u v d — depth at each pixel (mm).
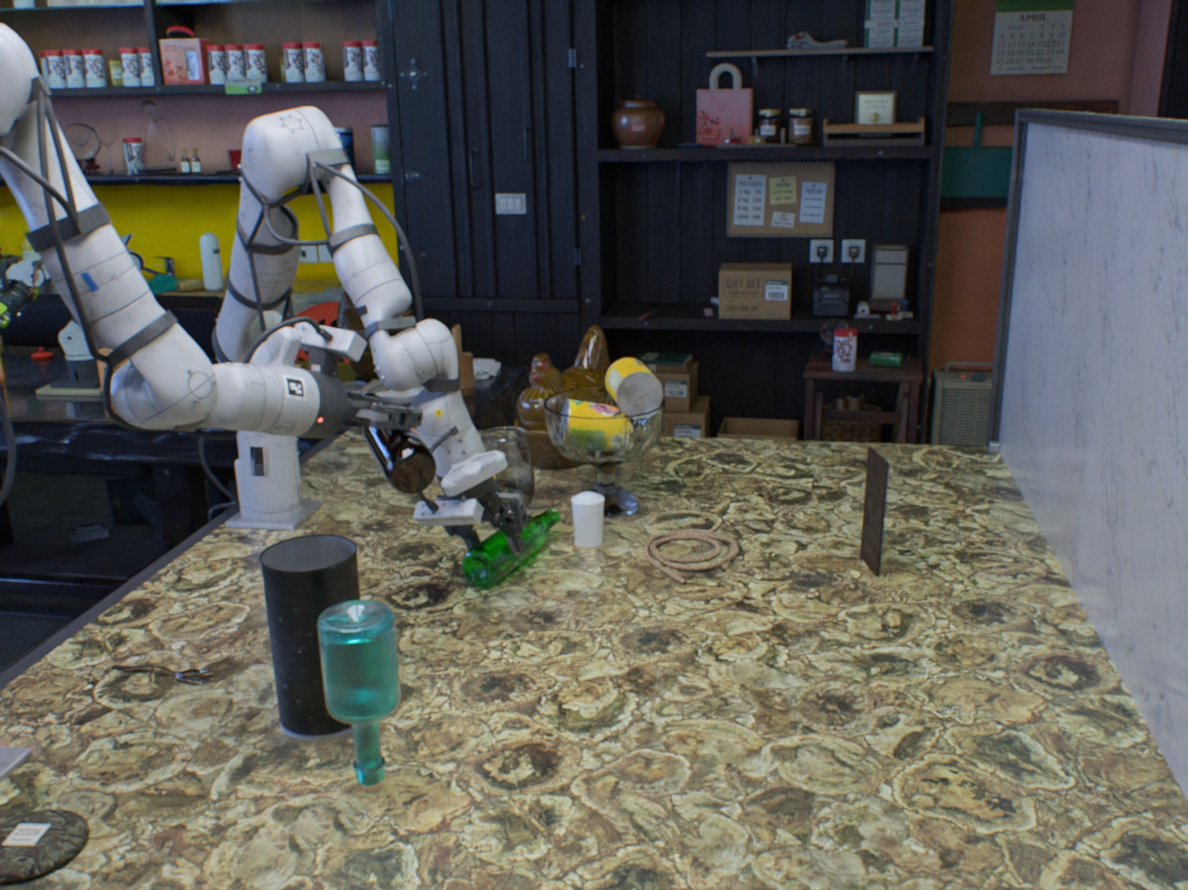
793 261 4370
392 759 1168
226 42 4523
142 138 4735
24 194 993
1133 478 1279
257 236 1510
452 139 4129
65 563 3828
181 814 1085
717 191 4343
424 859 1013
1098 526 1416
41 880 996
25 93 929
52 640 1450
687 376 4304
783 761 1150
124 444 2799
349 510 1879
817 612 1477
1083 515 1490
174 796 1113
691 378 4356
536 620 1471
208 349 3557
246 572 1640
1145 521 1230
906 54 4072
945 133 4142
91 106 4735
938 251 4273
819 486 1947
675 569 1620
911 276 4304
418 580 1601
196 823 1071
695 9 4159
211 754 1183
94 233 997
